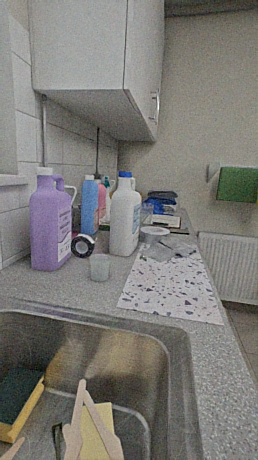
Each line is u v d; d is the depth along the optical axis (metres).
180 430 0.277
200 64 1.728
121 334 0.440
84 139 1.222
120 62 0.672
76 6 0.664
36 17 0.692
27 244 0.807
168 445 0.265
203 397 0.321
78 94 0.762
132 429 0.428
